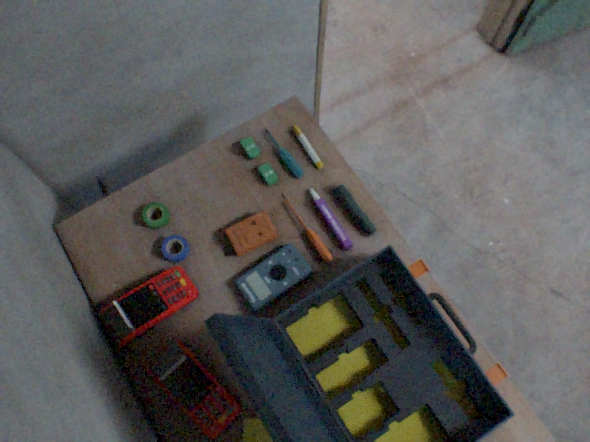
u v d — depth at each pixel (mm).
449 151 2043
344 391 927
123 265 1017
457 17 2287
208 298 995
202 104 1341
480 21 2212
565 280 1858
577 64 2203
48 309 747
